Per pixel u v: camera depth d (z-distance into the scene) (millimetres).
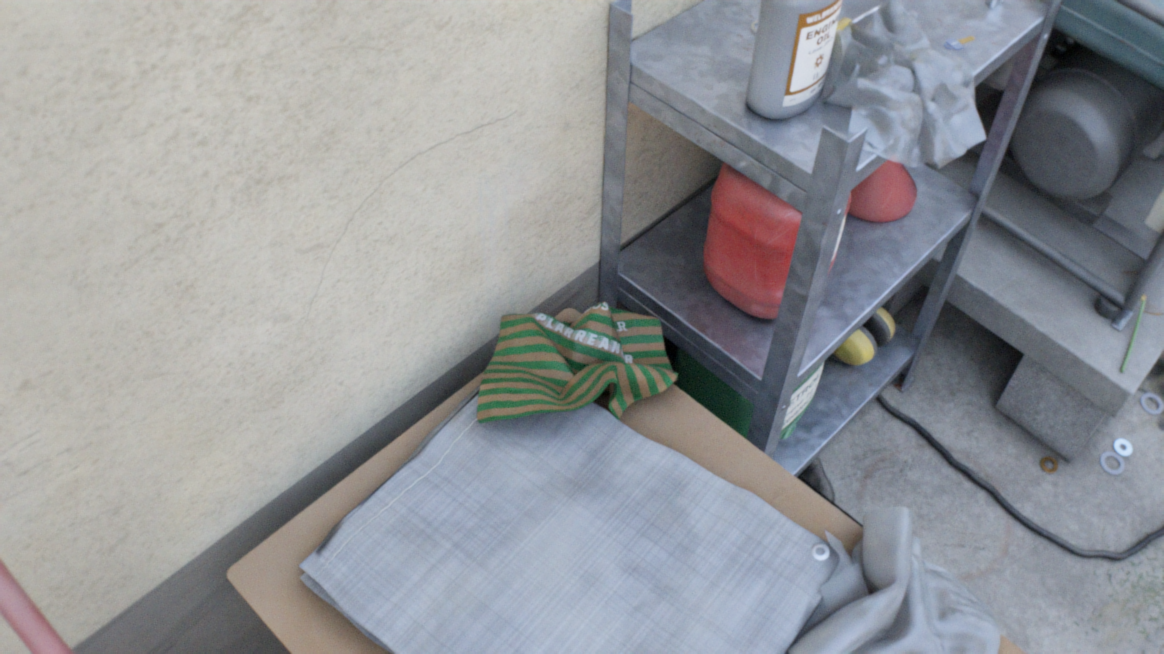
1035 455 1893
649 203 1536
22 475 924
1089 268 1823
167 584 1200
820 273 1192
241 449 1162
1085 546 1765
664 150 1476
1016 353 2050
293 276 1062
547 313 1505
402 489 1185
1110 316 1738
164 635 1256
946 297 1866
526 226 1331
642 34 1265
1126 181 1981
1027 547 1768
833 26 1087
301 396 1190
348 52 936
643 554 1128
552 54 1160
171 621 1250
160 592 1198
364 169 1047
